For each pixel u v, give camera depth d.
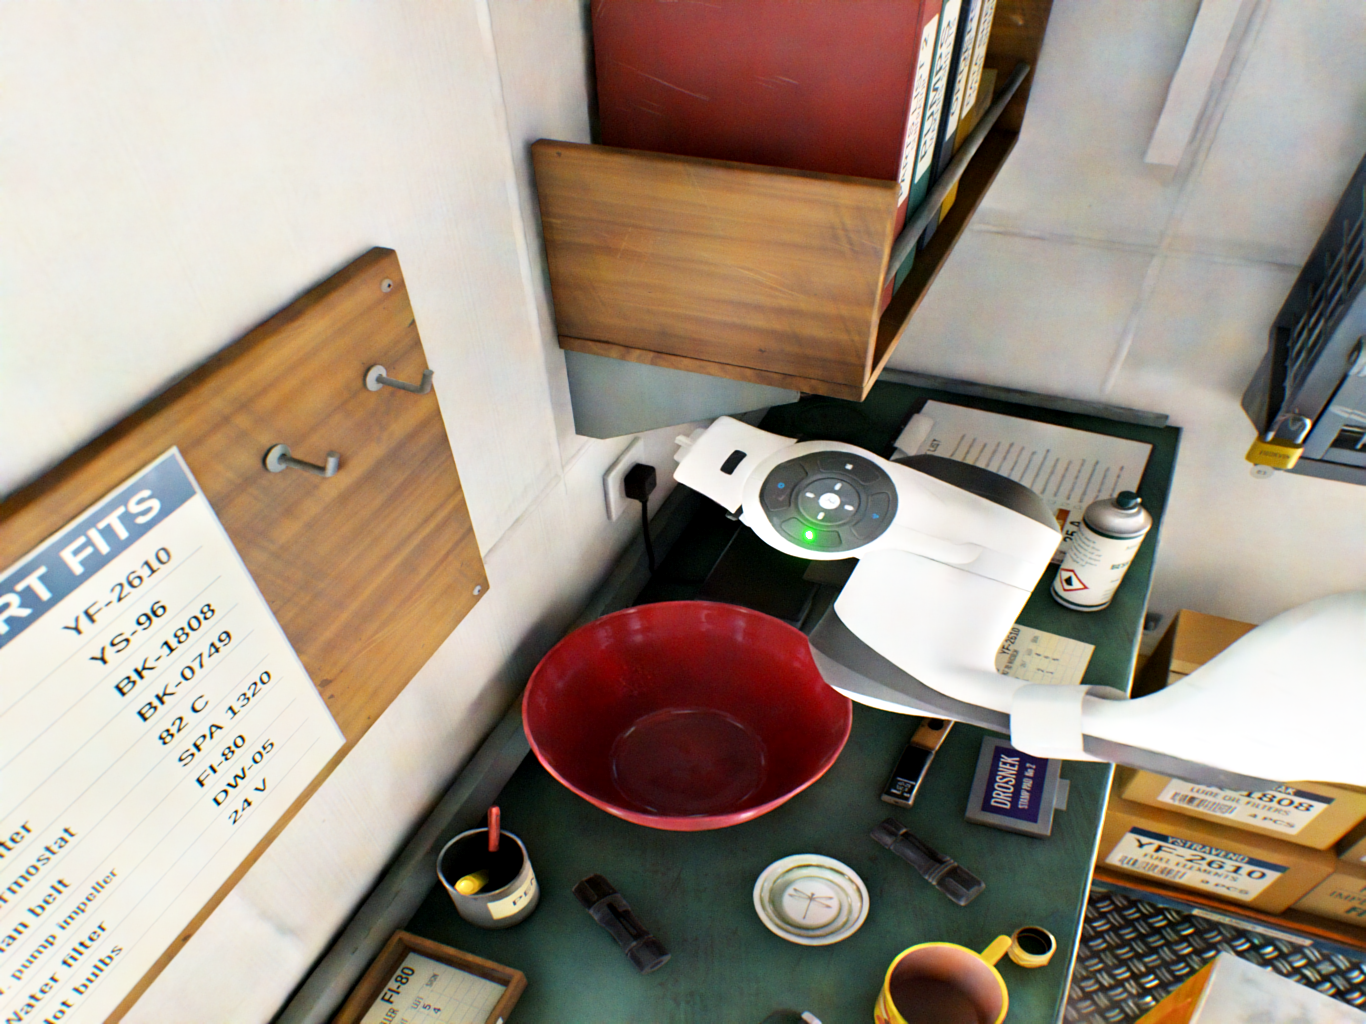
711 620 1.123
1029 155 1.318
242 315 0.577
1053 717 0.565
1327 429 1.109
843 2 0.716
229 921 0.764
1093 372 1.534
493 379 0.854
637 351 0.899
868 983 0.943
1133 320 1.444
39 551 0.484
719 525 1.397
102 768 0.567
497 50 0.711
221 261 0.551
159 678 0.584
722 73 0.784
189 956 0.733
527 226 0.823
